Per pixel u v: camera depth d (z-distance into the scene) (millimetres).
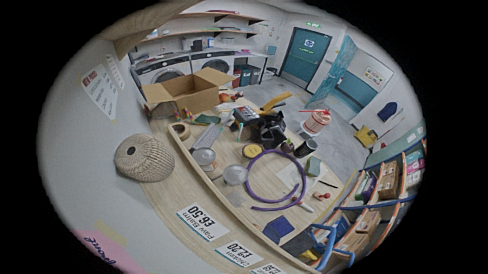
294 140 565
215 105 648
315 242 429
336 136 1768
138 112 448
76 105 61
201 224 132
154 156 120
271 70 2622
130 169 104
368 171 1217
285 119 1870
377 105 1145
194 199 155
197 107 583
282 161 499
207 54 1158
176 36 975
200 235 121
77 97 61
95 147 94
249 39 1567
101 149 107
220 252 104
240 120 490
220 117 587
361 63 1140
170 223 129
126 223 66
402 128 723
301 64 2079
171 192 157
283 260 90
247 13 768
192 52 1093
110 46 136
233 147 525
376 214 367
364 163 1472
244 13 763
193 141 531
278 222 343
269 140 479
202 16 682
